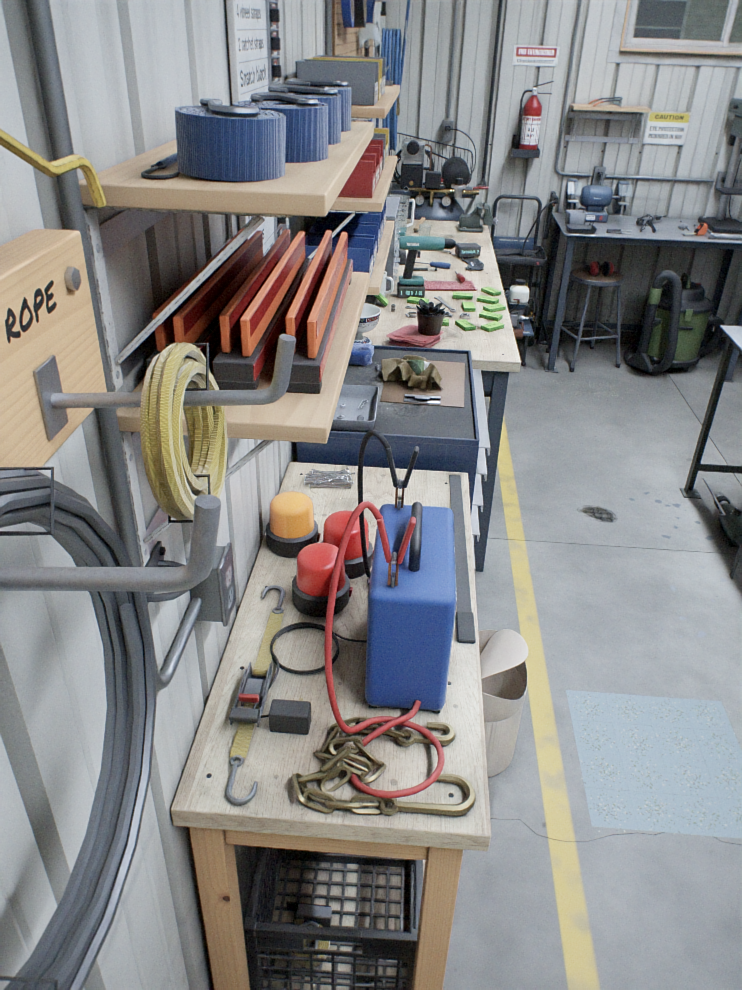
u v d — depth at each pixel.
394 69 3.973
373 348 2.361
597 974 1.753
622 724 2.386
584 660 2.625
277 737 1.180
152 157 0.784
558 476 3.699
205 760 1.139
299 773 1.107
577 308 5.191
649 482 3.676
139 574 0.366
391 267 3.100
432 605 1.107
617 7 4.280
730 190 4.465
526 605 2.866
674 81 4.451
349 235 1.818
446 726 1.191
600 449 3.951
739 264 4.958
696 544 3.241
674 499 3.549
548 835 2.051
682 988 1.732
